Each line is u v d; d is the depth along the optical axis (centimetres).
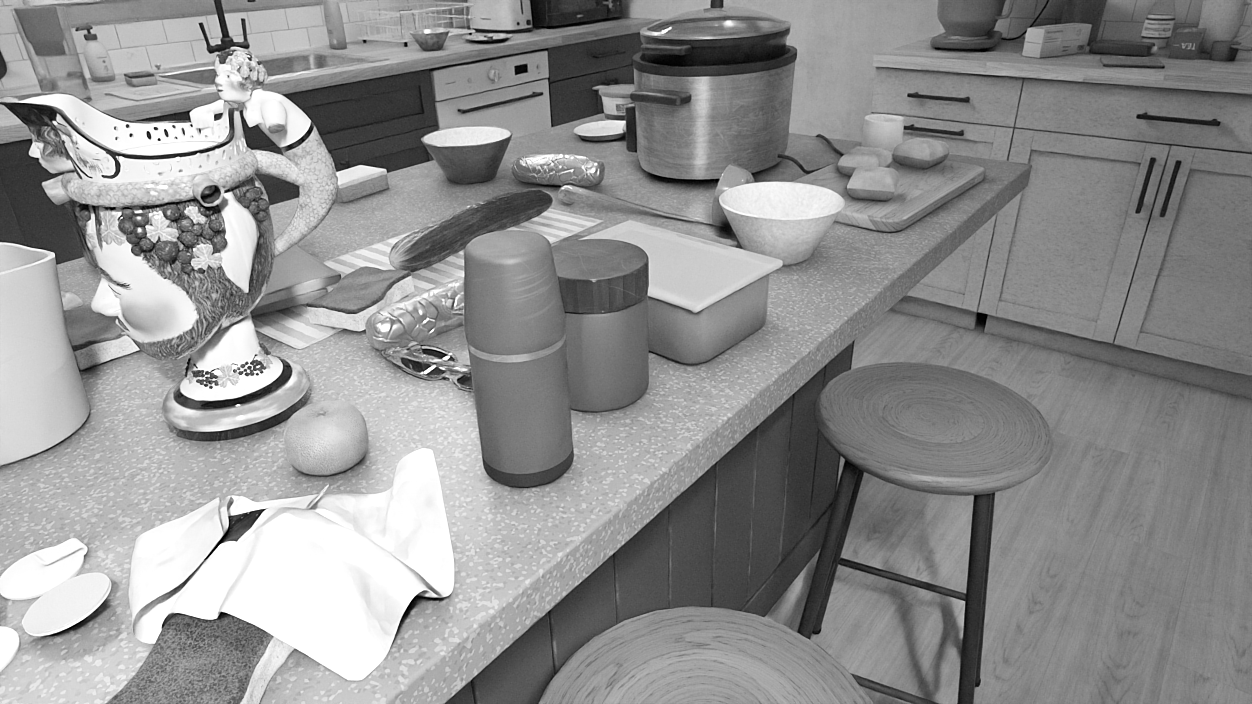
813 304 87.0
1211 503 196.3
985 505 107.6
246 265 61.9
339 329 84.3
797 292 90.0
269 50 296.7
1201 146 216.4
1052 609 167.6
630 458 62.5
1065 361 261.0
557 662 107.3
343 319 83.4
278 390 68.9
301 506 56.9
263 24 292.4
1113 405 236.7
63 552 53.1
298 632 45.5
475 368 55.9
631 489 59.1
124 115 208.5
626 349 66.2
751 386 71.8
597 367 66.0
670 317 74.0
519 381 54.9
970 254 267.0
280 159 64.4
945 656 157.6
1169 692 148.9
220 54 59.6
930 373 126.4
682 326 73.4
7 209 196.0
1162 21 248.1
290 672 45.1
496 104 304.6
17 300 61.2
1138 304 240.6
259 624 43.8
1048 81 233.0
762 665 77.4
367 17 324.2
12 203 197.1
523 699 103.1
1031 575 176.4
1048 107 235.6
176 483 61.2
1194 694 148.4
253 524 48.0
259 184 63.7
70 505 59.2
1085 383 248.3
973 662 116.3
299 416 60.8
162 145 65.0
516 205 109.8
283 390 69.1
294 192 254.9
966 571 178.0
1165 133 220.3
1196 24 253.3
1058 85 231.8
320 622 45.9
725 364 75.6
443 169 132.1
